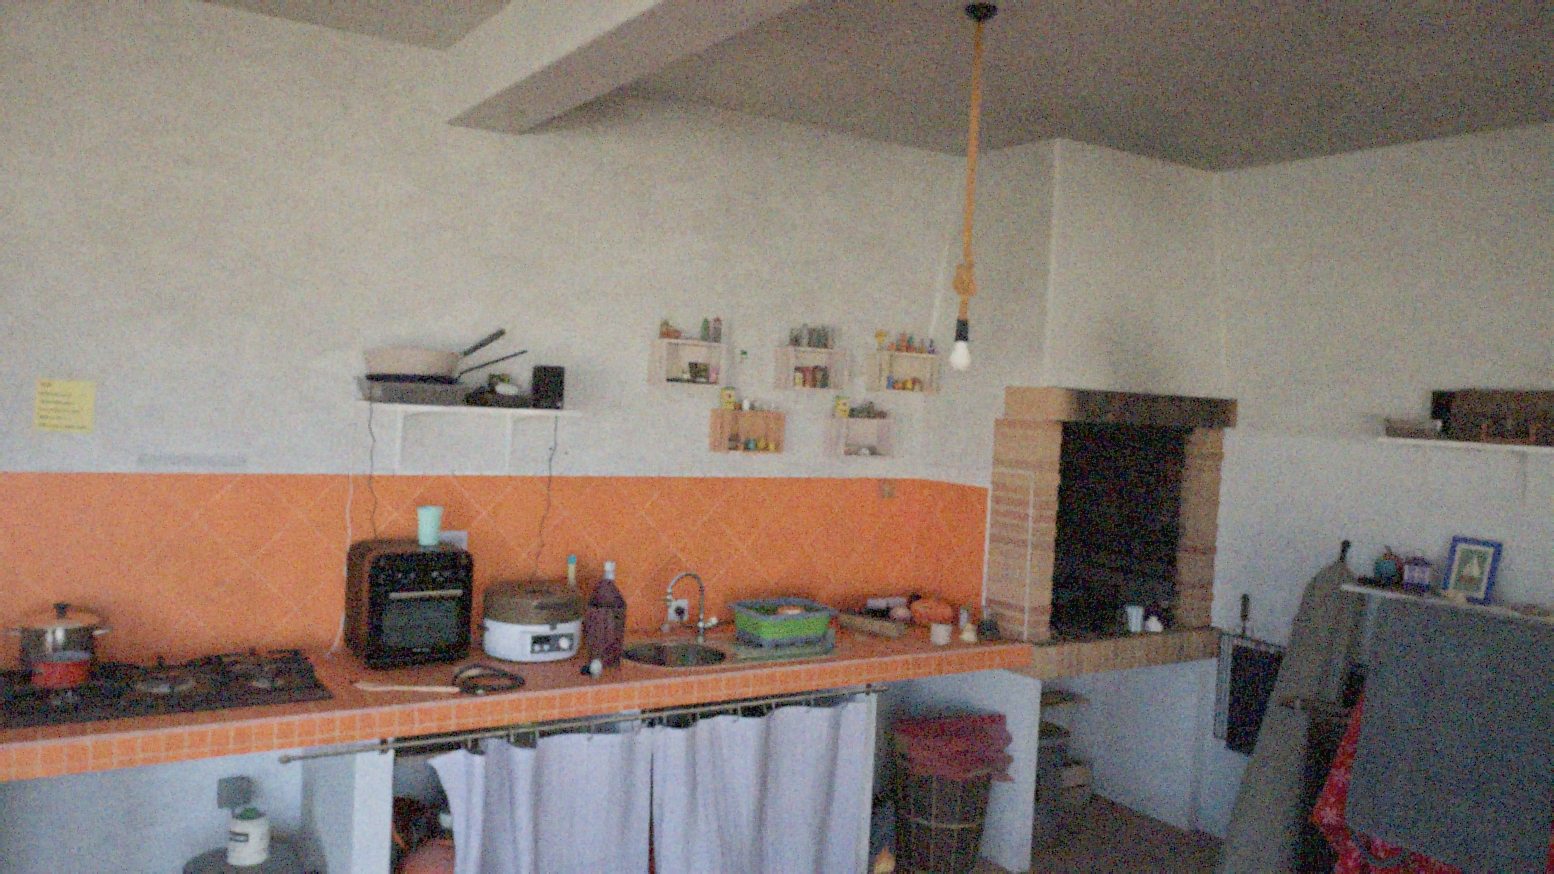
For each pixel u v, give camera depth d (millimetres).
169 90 3499
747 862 3810
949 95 4157
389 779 3260
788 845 3963
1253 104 4067
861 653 4227
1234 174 5153
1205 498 5134
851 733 4060
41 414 3376
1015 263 4790
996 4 3191
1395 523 4517
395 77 3851
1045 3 3164
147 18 3456
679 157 4433
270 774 3781
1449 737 3345
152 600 3555
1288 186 4930
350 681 3462
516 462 4162
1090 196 4777
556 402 3917
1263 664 4937
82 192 3396
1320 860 4268
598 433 4327
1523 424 3952
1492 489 4222
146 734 2910
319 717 3132
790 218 4721
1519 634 3254
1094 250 4762
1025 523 4618
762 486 4720
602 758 3530
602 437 4336
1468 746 3301
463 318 4026
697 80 4131
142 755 2910
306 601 3797
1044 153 4753
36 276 3349
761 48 3710
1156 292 4958
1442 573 4364
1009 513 4691
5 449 3336
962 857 4524
